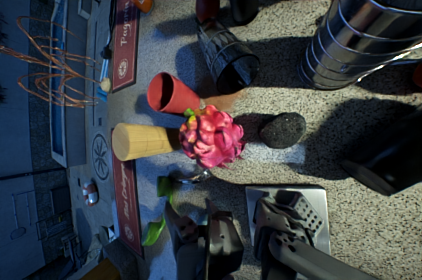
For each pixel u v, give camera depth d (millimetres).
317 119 172
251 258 226
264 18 199
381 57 88
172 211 136
